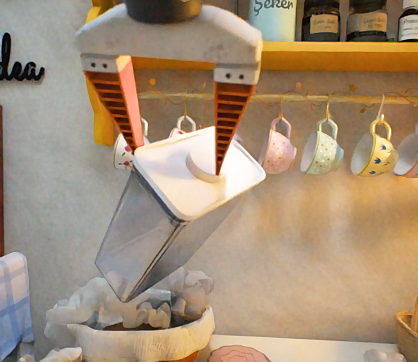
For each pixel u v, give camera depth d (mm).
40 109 771
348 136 738
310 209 750
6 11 763
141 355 533
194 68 737
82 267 785
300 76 737
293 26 642
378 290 752
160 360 544
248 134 749
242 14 736
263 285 765
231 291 769
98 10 653
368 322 756
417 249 742
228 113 320
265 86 742
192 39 260
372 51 608
